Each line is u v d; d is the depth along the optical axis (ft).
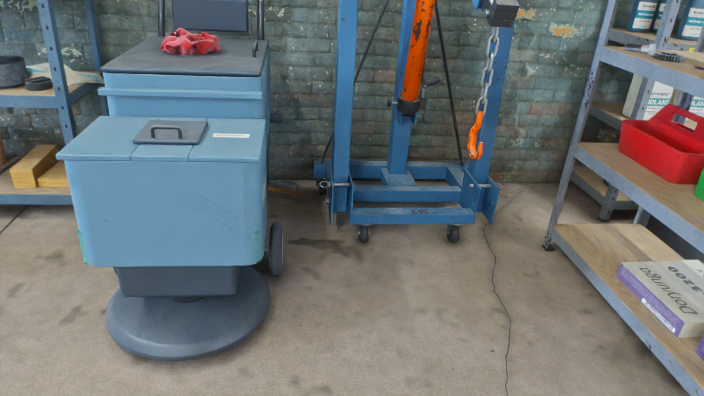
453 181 7.728
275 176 8.579
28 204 7.286
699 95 4.355
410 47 6.455
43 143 7.847
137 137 4.178
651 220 7.038
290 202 7.881
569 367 4.983
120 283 4.566
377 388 4.596
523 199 8.541
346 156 6.555
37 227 6.718
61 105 6.186
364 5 7.450
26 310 5.213
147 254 4.372
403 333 5.298
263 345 5.003
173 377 4.549
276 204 7.789
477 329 5.428
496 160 8.939
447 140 8.636
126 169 3.988
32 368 4.514
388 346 5.106
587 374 4.908
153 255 4.383
